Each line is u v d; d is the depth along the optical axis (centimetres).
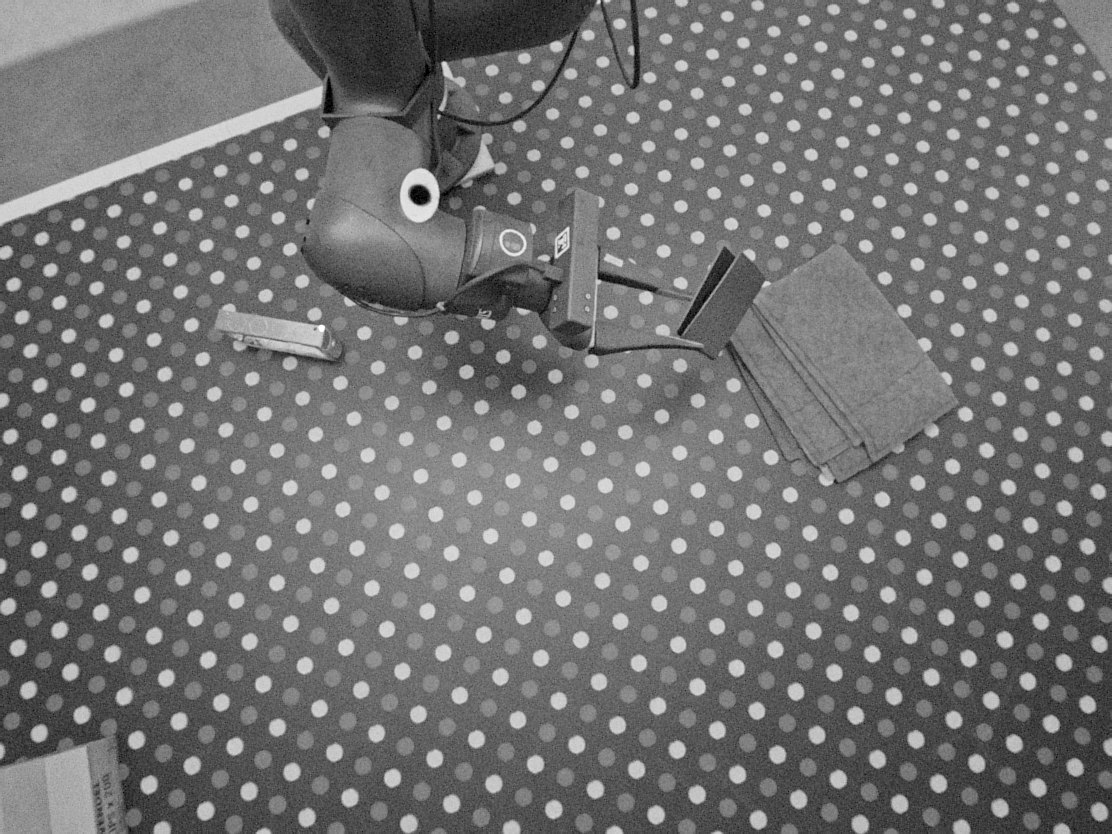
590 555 80.8
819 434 81.4
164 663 77.8
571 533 81.4
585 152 93.6
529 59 97.2
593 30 98.4
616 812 74.3
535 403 85.2
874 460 81.0
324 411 84.8
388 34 47.3
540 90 95.9
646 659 78.1
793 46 97.9
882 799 74.7
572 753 75.7
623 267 65.8
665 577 80.3
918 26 98.9
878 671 77.8
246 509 81.9
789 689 77.4
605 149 93.7
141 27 194.5
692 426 84.6
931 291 89.0
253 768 75.2
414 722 76.4
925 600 79.7
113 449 83.6
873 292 83.4
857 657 78.2
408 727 76.3
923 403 80.9
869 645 78.5
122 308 88.0
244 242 90.2
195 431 84.2
